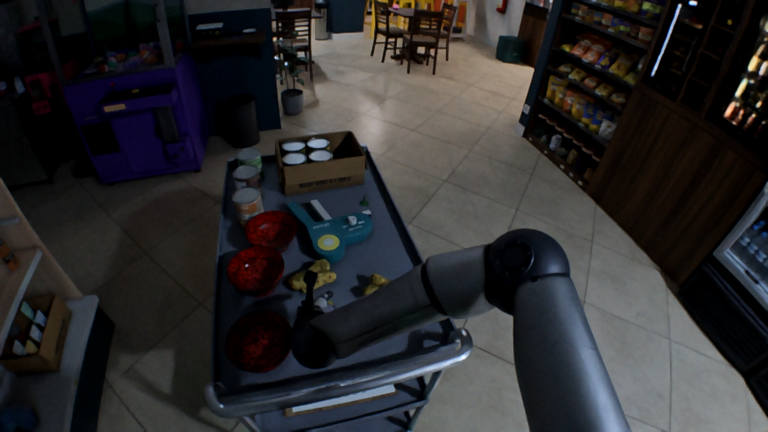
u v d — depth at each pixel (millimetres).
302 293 740
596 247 2192
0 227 883
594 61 2408
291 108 3240
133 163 2182
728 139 1502
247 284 723
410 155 2886
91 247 1769
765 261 1359
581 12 2391
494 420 1299
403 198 2423
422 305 351
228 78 2622
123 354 1317
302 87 3923
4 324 733
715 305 1578
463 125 3453
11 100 1661
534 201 2540
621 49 2283
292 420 821
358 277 790
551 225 2335
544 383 236
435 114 3597
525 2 5475
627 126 2194
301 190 1000
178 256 1818
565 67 2724
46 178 2090
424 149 2987
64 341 1059
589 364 231
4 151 1804
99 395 1128
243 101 2744
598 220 2431
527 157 3068
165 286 1649
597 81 2453
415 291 355
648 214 2126
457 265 336
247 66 2614
